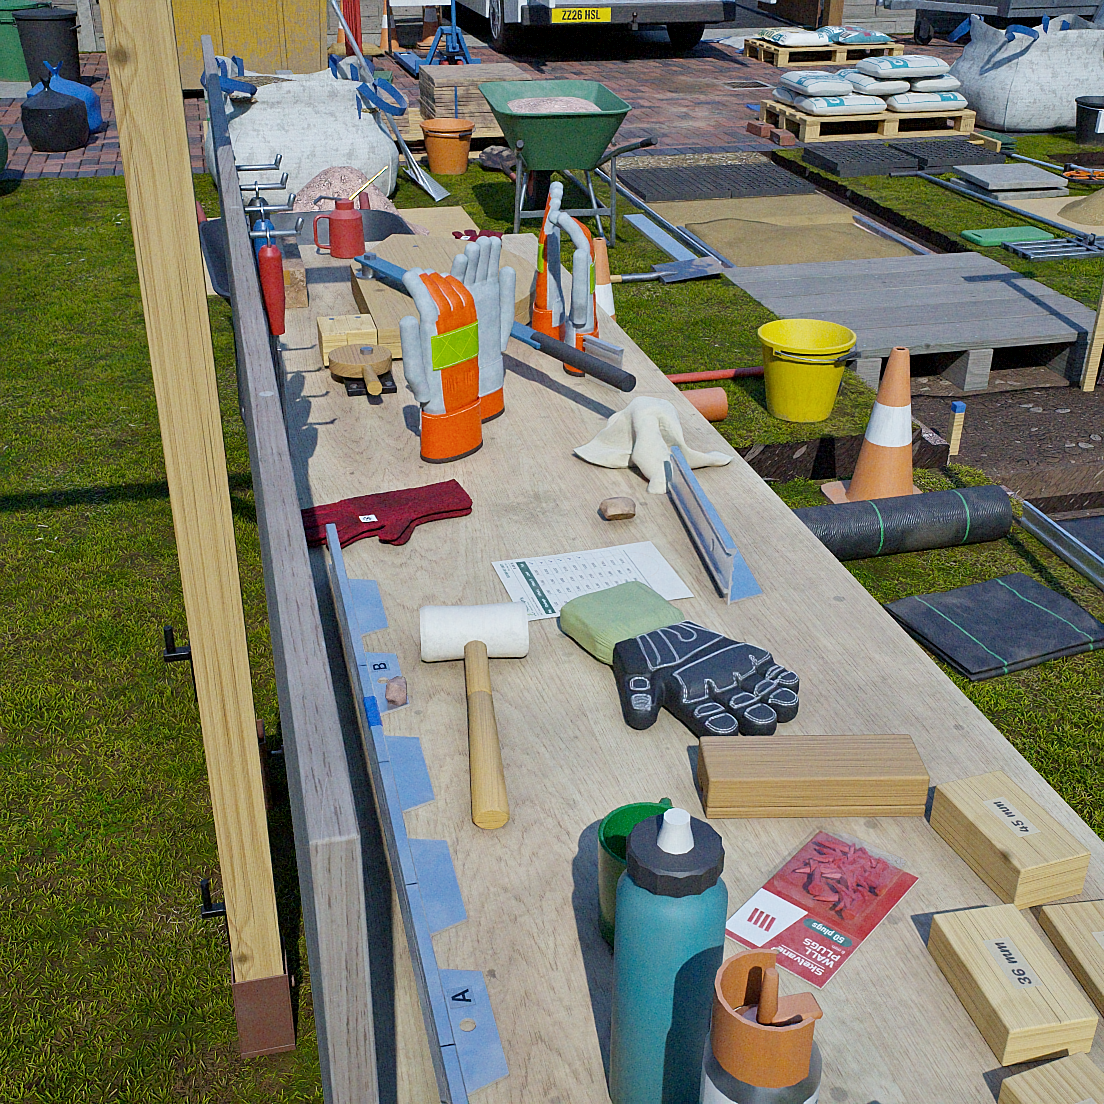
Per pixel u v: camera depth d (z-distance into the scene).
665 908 0.828
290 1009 2.021
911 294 5.647
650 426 1.857
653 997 0.854
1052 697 2.939
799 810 1.209
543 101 6.152
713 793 1.197
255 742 1.798
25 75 10.544
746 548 1.688
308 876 0.602
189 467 1.600
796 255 6.295
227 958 2.228
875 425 3.680
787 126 8.914
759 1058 0.712
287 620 0.657
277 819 2.547
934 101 8.753
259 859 1.888
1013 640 3.083
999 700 2.926
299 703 0.593
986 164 7.860
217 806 1.830
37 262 5.934
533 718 1.351
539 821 1.207
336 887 0.522
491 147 7.926
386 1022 0.999
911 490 3.755
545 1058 0.970
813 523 3.396
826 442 4.259
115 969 2.205
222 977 2.191
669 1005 0.855
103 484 3.893
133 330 5.149
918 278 5.862
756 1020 0.738
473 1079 0.950
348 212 2.854
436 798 1.235
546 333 2.341
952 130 8.905
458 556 1.663
